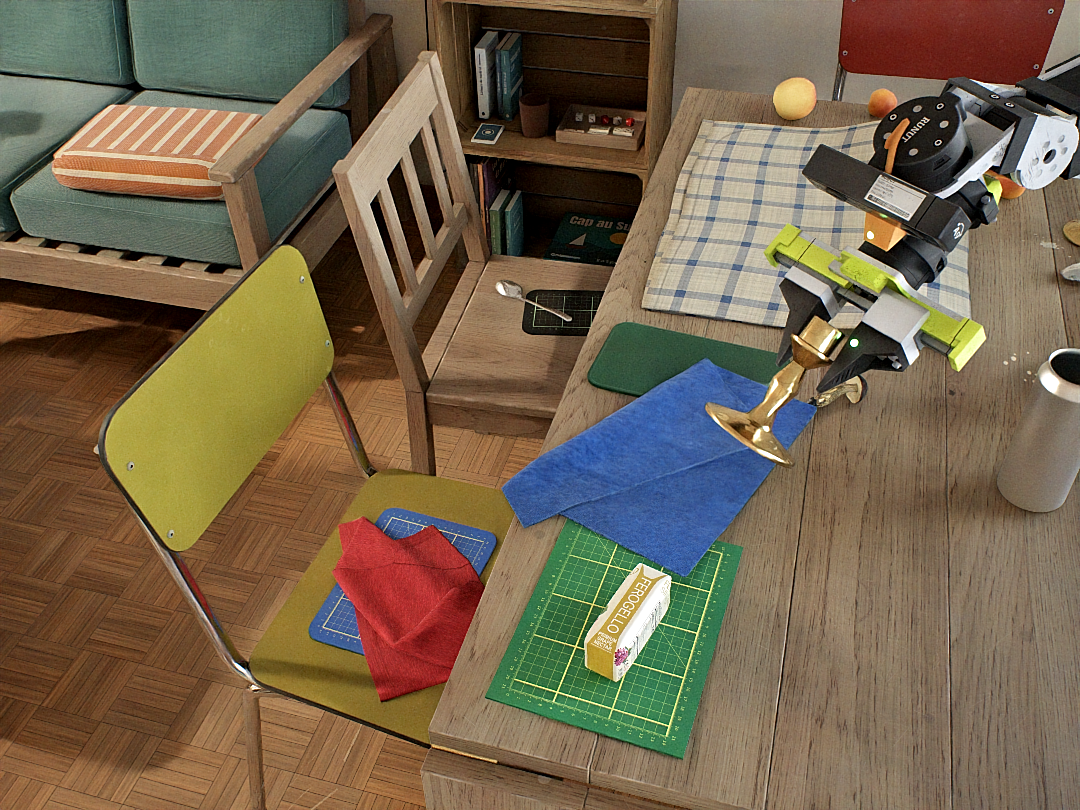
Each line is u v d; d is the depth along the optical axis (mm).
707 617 950
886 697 886
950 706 879
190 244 2233
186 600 1204
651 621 910
